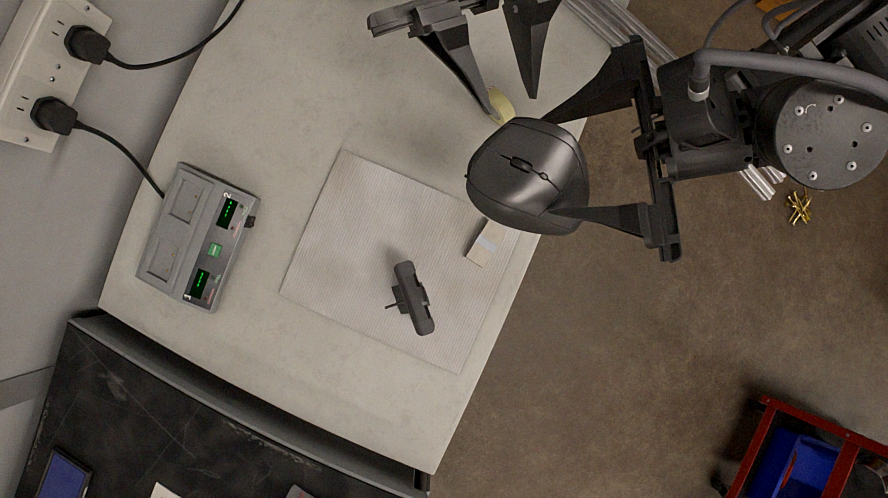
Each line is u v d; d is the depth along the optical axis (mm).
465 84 344
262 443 576
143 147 654
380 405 638
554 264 1547
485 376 1531
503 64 658
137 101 595
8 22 360
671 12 1588
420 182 651
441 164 652
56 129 407
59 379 576
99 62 428
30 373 555
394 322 639
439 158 652
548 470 1519
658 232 305
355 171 646
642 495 1516
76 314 626
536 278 1545
